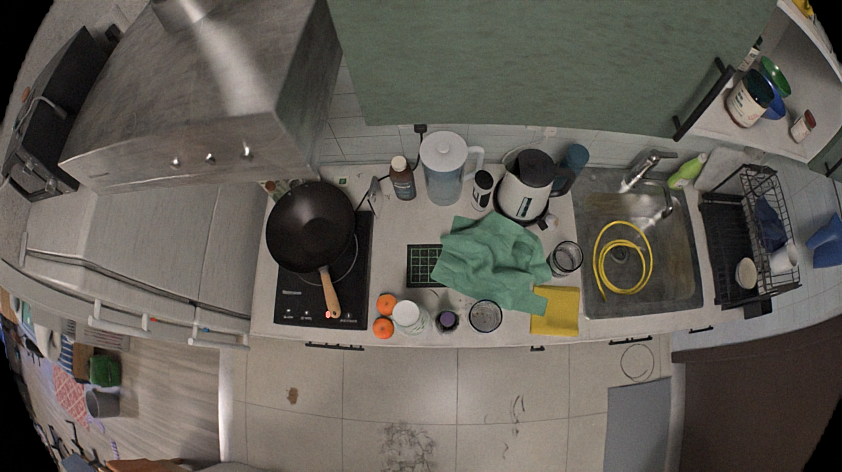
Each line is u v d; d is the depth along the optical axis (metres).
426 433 1.626
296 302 0.984
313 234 1.050
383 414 1.667
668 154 0.930
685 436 1.447
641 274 1.188
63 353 1.290
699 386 1.447
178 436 1.587
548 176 0.892
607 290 1.177
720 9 0.213
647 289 1.167
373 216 1.085
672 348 1.683
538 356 1.736
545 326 0.958
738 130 0.445
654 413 1.560
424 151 0.909
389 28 0.312
